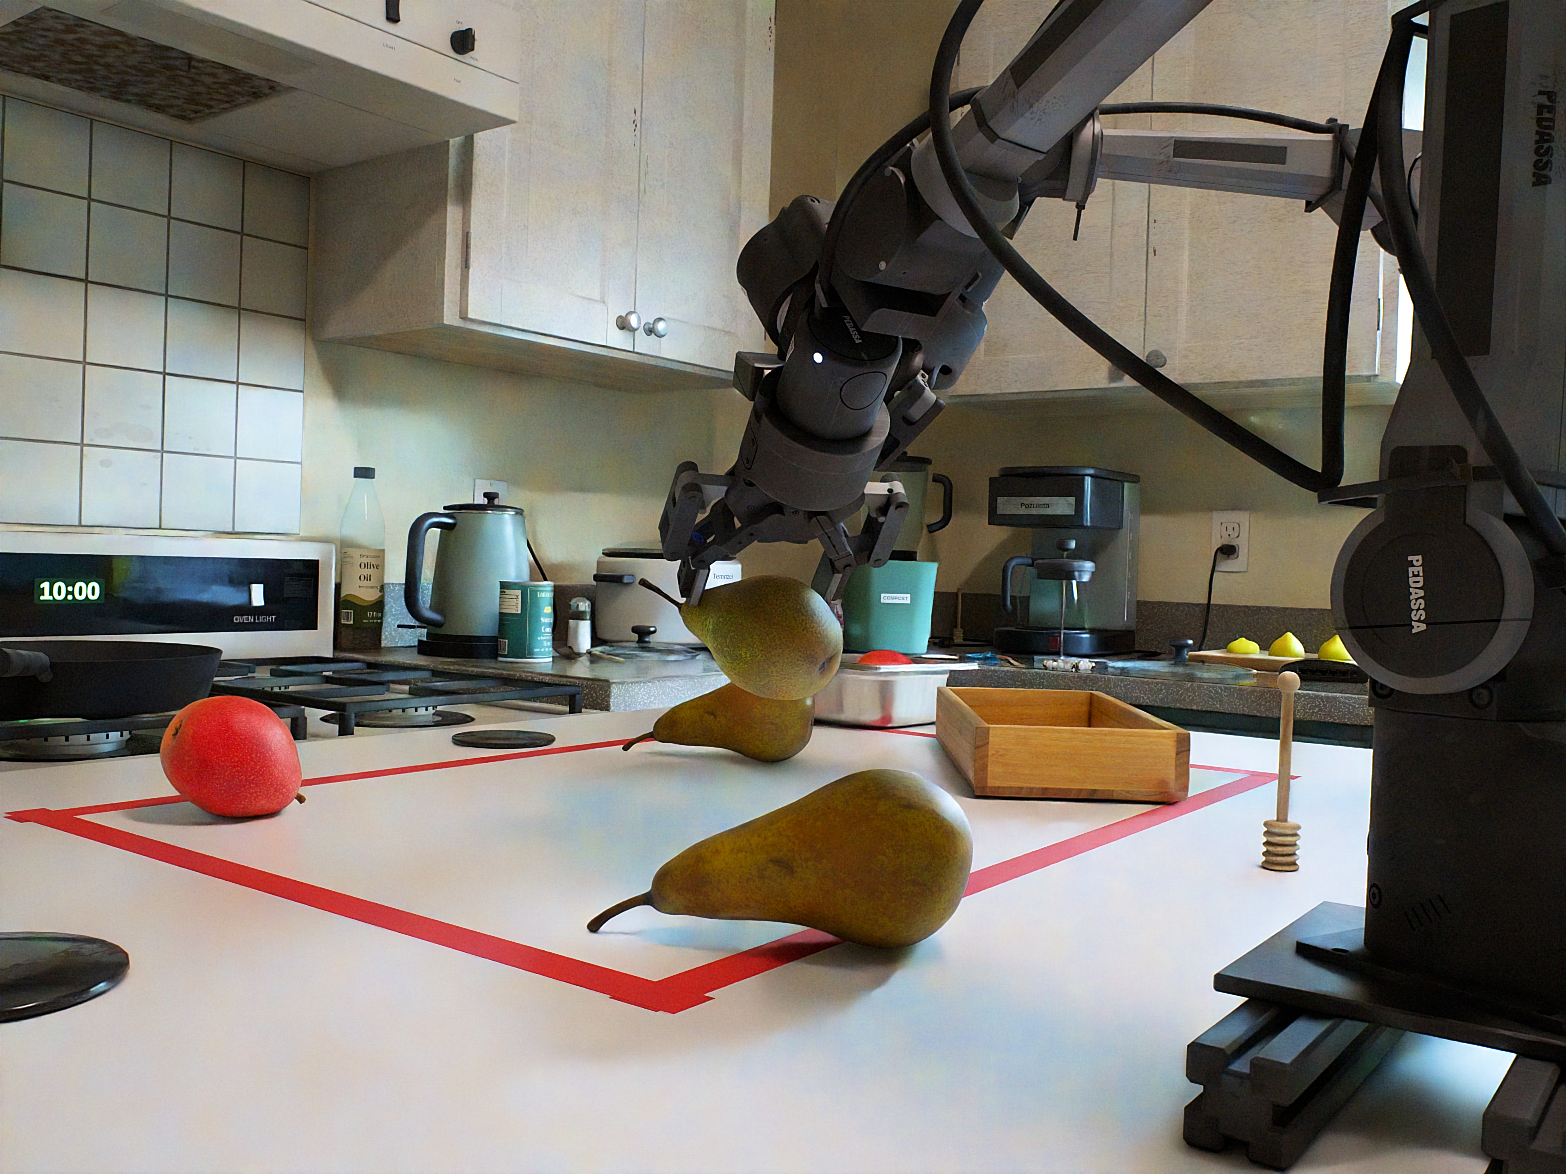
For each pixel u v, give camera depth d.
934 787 0.575
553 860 0.726
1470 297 0.425
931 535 2.910
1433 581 0.417
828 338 0.697
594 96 2.011
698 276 2.211
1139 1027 0.488
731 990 0.517
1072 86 0.584
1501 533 0.402
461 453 2.241
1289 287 2.148
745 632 0.809
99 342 1.750
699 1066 0.438
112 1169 0.350
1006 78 0.596
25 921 0.574
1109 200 2.338
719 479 0.776
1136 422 2.636
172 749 0.782
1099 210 2.345
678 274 2.174
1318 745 1.327
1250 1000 0.426
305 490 2.010
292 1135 0.375
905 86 2.954
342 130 1.773
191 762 0.775
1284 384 2.170
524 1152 0.370
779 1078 0.430
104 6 1.375
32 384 1.685
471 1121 0.389
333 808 0.849
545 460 2.390
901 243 0.639
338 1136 0.376
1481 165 0.423
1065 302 0.461
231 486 1.907
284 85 1.615
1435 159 0.435
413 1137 0.377
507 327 1.907
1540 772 0.402
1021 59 0.589
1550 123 0.412
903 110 2.957
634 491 2.574
